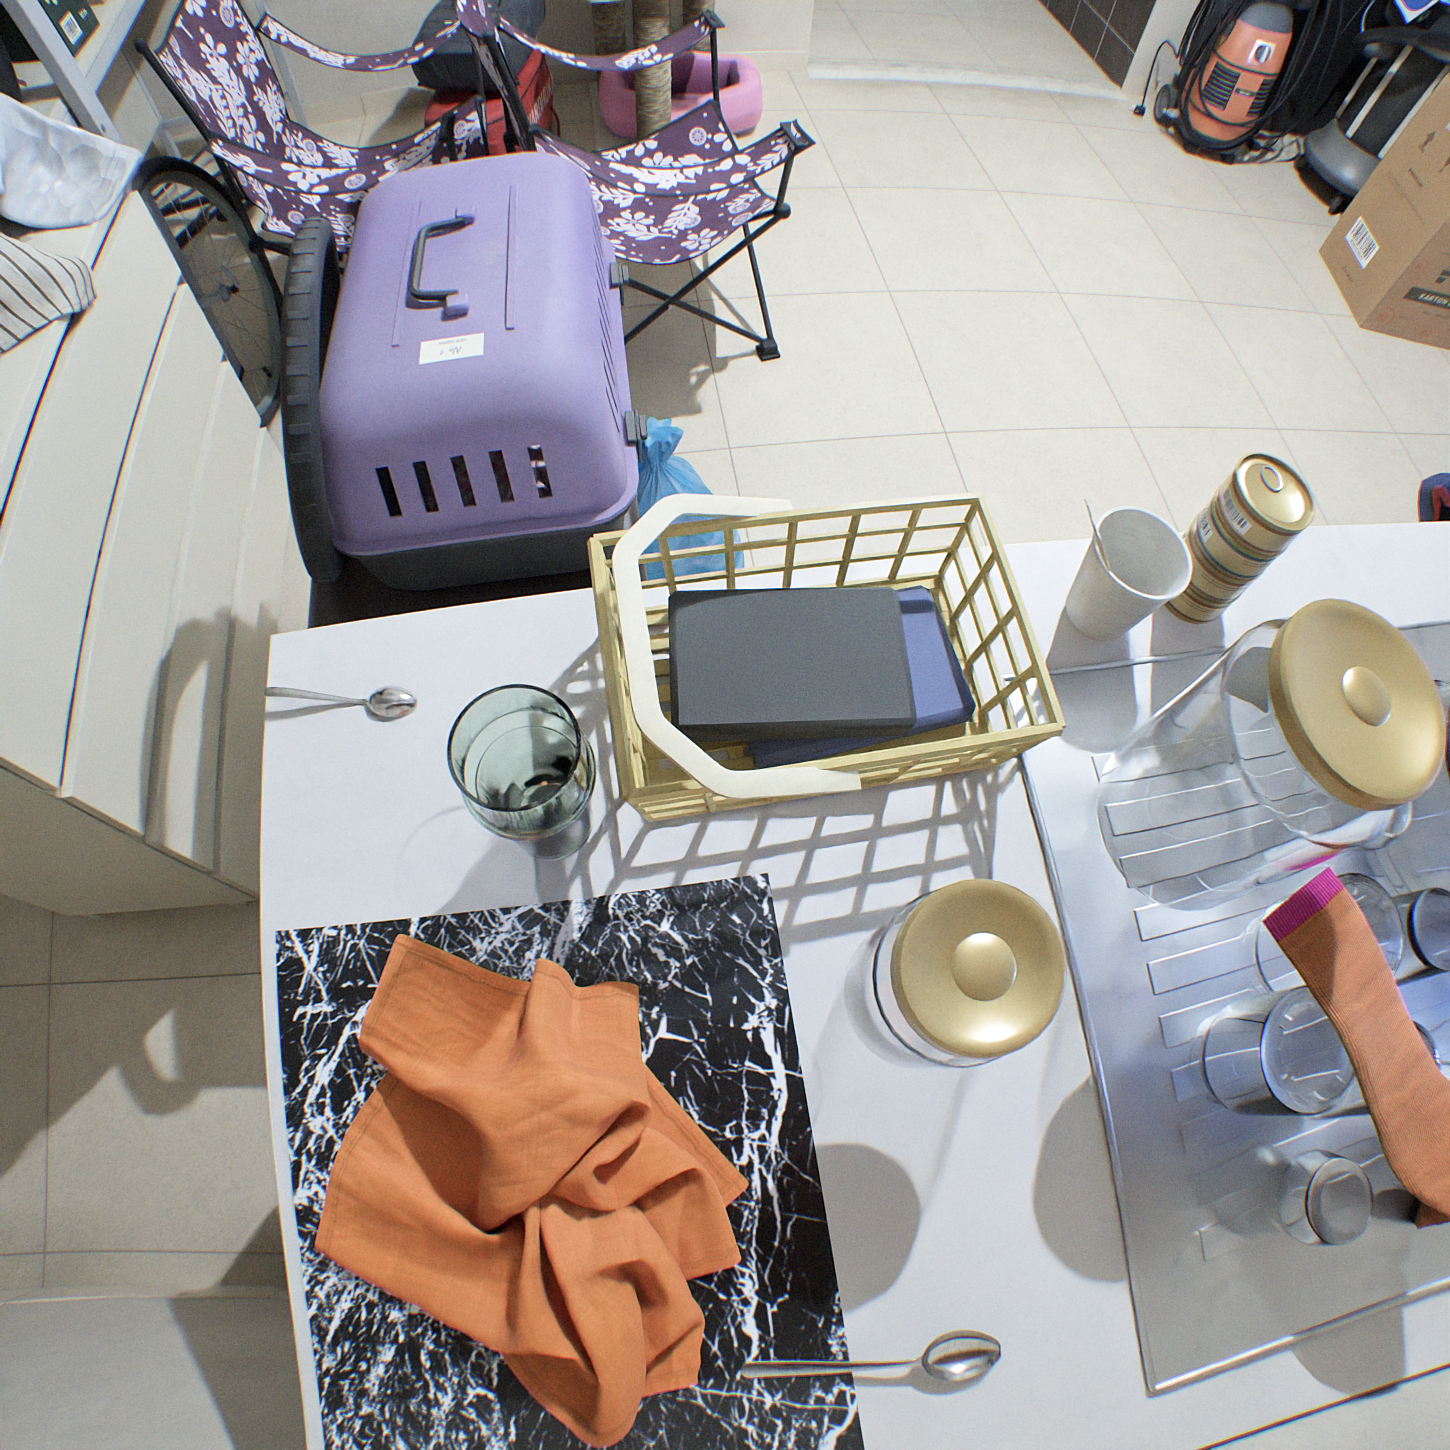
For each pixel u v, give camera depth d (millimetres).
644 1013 497
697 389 1849
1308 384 1990
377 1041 470
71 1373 741
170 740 1086
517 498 816
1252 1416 399
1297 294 2156
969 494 546
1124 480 1800
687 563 1365
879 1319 429
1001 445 1819
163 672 1102
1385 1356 411
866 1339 425
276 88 1521
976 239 2118
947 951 390
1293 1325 417
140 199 999
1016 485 1777
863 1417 405
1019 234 2143
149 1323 915
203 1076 1264
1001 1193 459
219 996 1320
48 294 816
